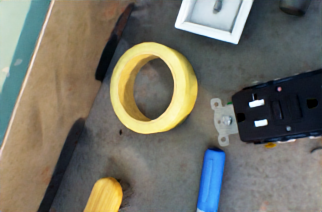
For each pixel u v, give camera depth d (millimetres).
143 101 284
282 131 187
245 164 231
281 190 217
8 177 273
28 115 256
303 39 212
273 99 191
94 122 316
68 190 334
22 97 242
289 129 186
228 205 238
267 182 222
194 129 255
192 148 255
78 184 326
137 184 285
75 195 328
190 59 259
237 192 234
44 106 265
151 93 279
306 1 195
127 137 292
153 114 277
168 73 270
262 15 228
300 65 213
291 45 216
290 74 216
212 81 247
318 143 206
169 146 267
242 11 220
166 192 268
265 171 223
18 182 286
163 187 269
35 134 273
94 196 266
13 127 249
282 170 217
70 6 235
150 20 282
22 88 238
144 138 282
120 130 295
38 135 276
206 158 232
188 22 244
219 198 242
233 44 239
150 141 278
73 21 244
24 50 260
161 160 271
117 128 299
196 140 254
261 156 225
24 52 261
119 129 298
